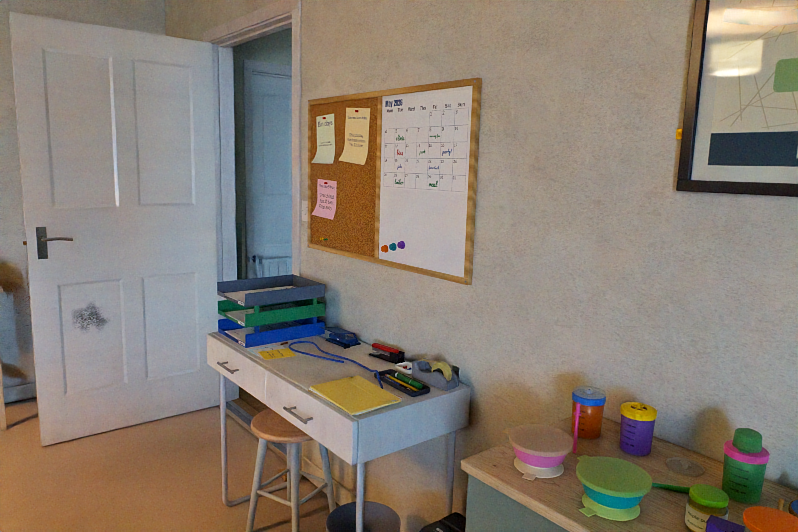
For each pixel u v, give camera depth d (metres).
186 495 2.520
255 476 2.224
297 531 2.137
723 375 1.247
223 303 2.317
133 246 3.024
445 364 1.799
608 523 1.025
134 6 3.546
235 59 3.973
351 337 2.209
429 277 1.945
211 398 3.408
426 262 1.929
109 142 2.891
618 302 1.422
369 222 2.155
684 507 1.081
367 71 2.115
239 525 2.322
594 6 1.409
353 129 2.183
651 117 1.323
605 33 1.393
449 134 1.800
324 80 2.335
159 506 2.435
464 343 1.843
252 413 3.362
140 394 3.152
